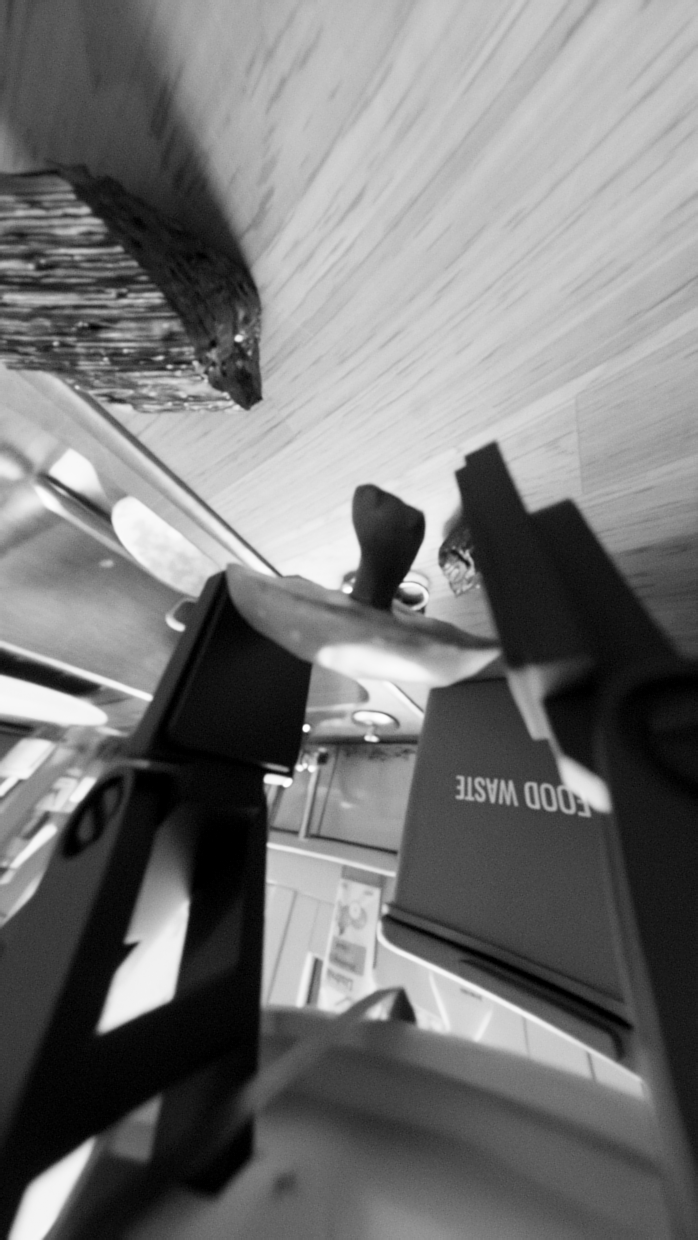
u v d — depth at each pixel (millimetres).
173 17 86
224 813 56
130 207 88
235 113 91
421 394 122
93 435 160
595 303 101
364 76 84
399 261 100
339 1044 51
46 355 96
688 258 95
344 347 116
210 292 97
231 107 91
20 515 428
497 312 104
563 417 121
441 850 216
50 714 625
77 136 100
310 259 104
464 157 88
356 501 62
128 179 102
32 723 795
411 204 94
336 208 96
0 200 82
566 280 99
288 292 109
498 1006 434
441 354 113
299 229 100
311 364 122
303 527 182
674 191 89
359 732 470
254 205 99
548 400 118
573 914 171
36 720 762
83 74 94
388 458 142
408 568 68
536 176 88
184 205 103
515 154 87
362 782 478
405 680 50
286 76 86
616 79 81
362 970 454
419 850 223
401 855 231
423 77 83
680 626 194
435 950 187
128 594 503
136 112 95
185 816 51
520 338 108
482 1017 385
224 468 162
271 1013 57
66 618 448
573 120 84
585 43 79
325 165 92
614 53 80
